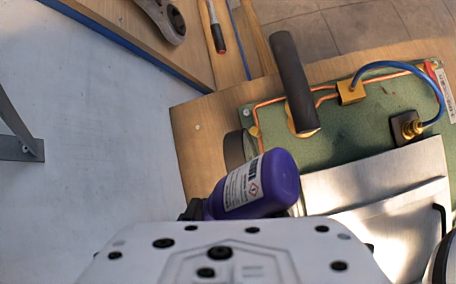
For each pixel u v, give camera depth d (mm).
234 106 529
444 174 338
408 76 401
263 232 89
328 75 470
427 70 354
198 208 157
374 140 422
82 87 332
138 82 486
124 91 435
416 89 393
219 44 825
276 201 129
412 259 344
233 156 305
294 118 223
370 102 428
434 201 341
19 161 206
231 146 311
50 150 256
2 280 135
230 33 853
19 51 217
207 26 886
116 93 411
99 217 308
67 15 301
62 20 296
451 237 127
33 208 210
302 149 467
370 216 370
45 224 220
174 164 550
